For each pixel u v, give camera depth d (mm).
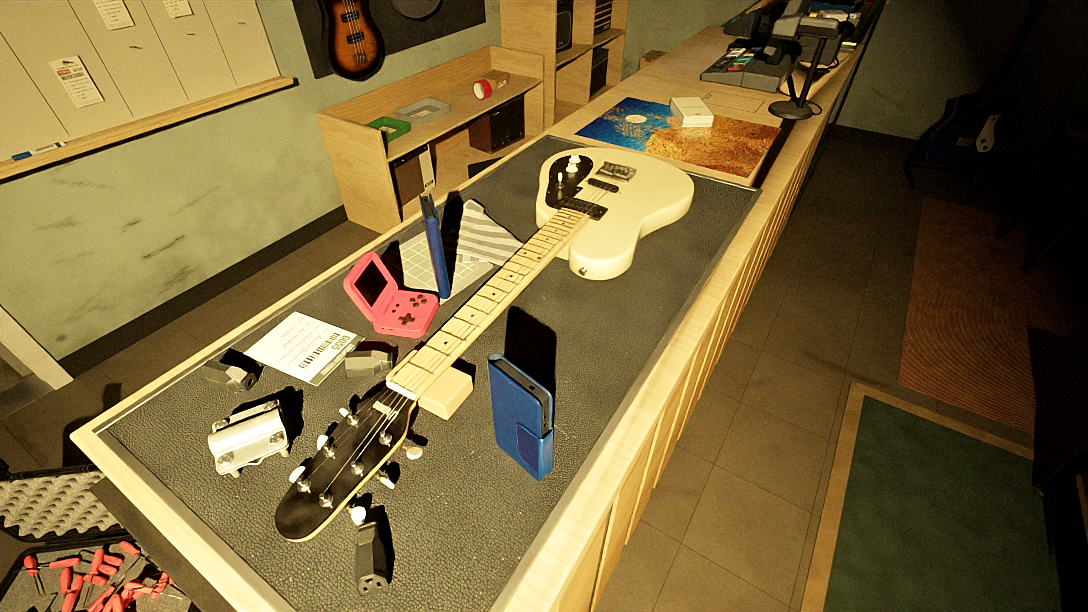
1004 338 2051
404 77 2730
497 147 3206
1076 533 1458
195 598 511
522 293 811
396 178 2561
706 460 1641
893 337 2062
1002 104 2785
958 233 2628
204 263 2177
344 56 2257
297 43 2169
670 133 1304
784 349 2013
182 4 1749
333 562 500
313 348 720
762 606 1320
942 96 3086
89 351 1925
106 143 1658
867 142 3439
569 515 543
